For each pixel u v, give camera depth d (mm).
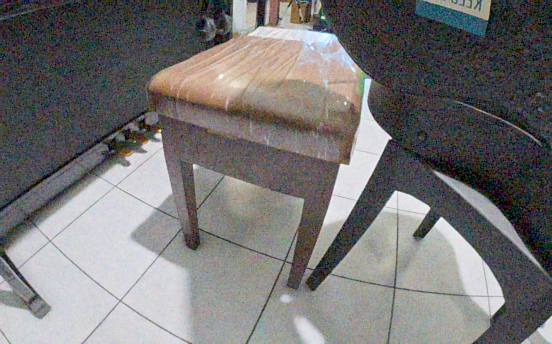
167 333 428
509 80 145
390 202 829
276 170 426
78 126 801
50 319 373
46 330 343
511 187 206
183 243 670
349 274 591
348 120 354
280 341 432
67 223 654
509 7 130
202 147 471
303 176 411
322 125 355
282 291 554
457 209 248
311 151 371
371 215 397
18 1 318
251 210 804
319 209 422
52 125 701
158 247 646
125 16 913
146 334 415
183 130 474
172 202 808
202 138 463
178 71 468
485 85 167
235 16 1750
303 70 500
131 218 725
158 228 707
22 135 600
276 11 3522
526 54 127
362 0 277
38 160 658
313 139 363
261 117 384
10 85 548
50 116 690
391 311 477
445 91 208
